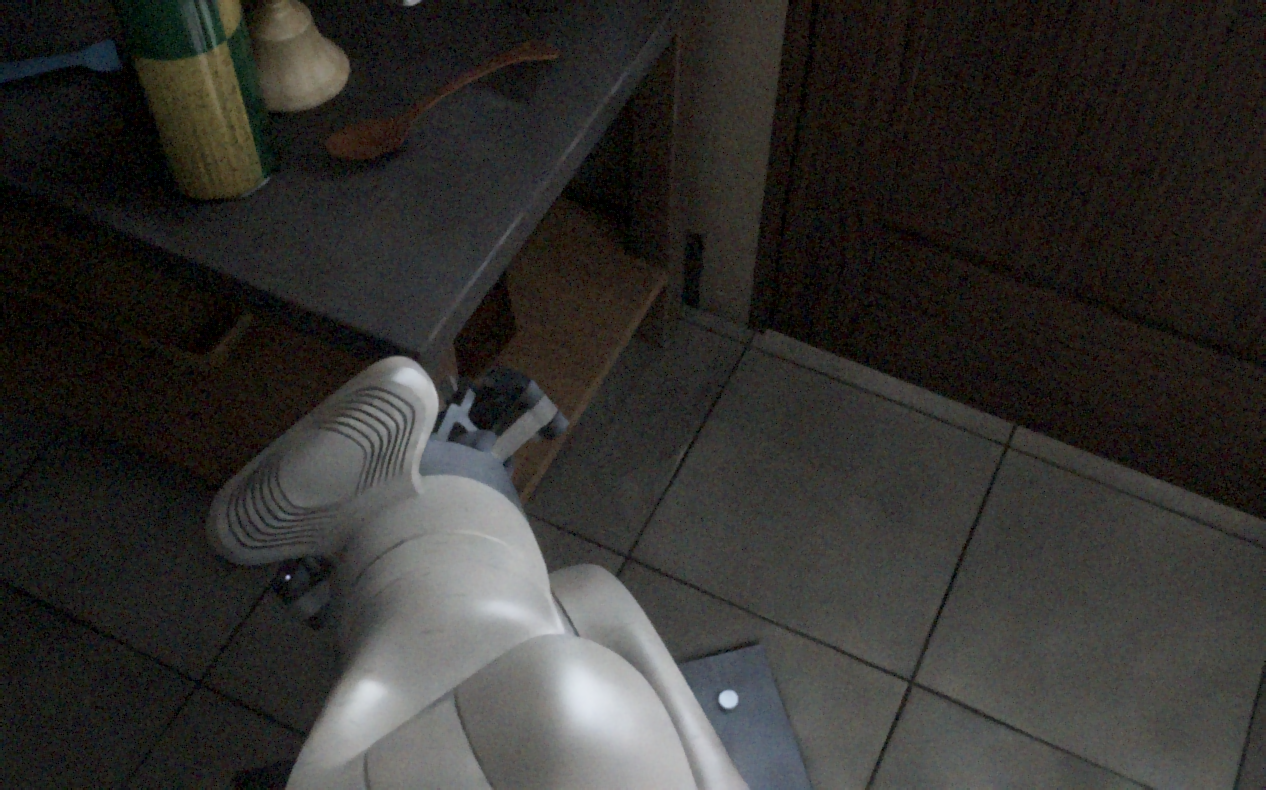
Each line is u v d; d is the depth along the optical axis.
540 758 0.314
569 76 1.039
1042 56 1.134
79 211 0.953
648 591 1.372
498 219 0.955
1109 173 1.191
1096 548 1.408
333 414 0.466
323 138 0.997
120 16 0.832
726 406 1.501
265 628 1.342
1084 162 1.195
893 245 1.361
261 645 1.331
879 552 1.401
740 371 1.529
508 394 0.570
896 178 1.307
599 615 0.632
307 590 0.564
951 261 1.341
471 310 0.938
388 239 0.942
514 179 0.977
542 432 0.568
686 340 1.553
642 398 1.506
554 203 1.479
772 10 1.207
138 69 0.866
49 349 1.357
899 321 1.441
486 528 0.457
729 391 1.513
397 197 0.965
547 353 1.364
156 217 0.951
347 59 1.042
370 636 0.401
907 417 1.497
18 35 1.055
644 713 0.329
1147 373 1.335
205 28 0.849
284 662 1.322
